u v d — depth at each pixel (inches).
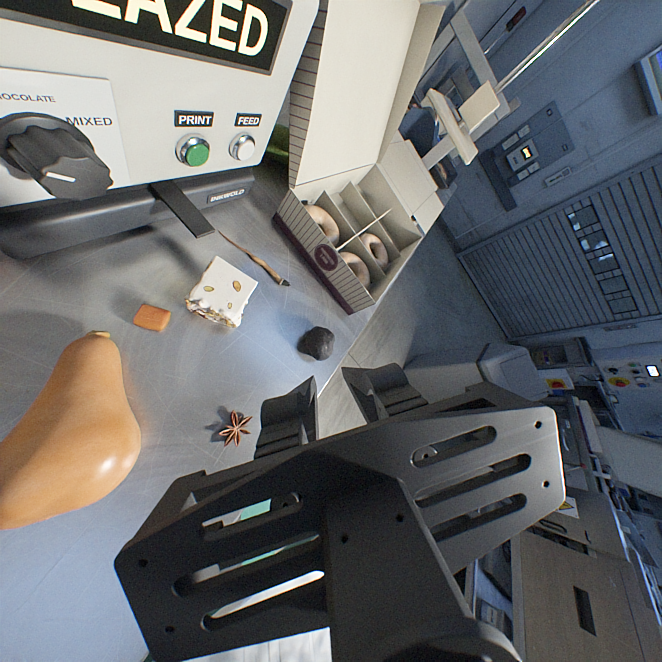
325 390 51.93
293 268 13.01
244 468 3.12
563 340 144.93
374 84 12.94
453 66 73.37
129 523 6.34
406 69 14.68
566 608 40.47
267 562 2.59
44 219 5.97
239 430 8.69
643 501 164.94
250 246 11.65
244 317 10.28
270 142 13.17
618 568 40.26
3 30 3.24
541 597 42.98
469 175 120.56
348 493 2.61
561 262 120.39
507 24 62.79
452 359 62.65
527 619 42.11
